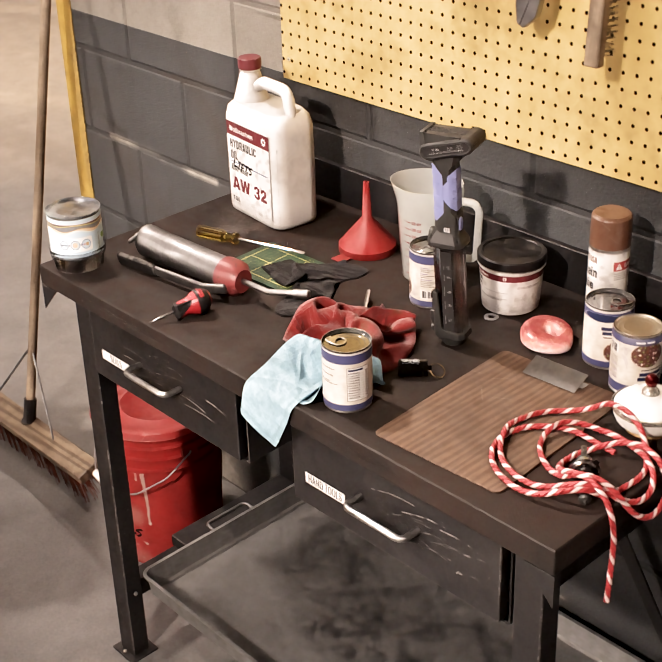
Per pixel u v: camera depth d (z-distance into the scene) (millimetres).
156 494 2924
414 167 2419
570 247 2183
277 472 3141
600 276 1997
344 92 2462
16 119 5952
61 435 3323
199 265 2254
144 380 2292
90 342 2421
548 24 2048
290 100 2385
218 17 2712
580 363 1992
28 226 4848
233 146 2505
